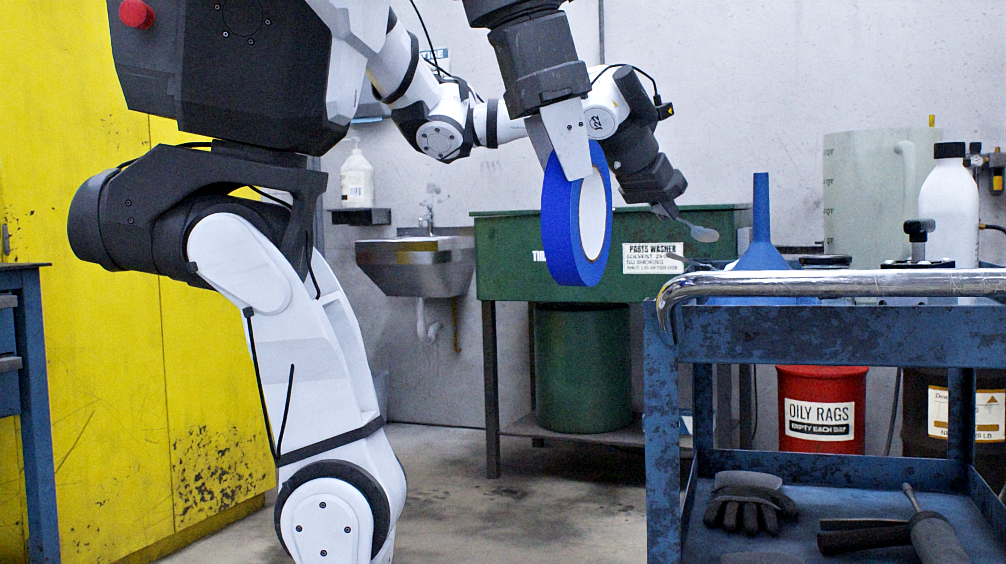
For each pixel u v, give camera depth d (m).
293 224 1.067
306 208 1.084
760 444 3.423
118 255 1.073
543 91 0.645
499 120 1.400
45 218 2.143
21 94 2.083
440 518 2.807
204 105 0.994
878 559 1.220
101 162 2.294
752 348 0.874
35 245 2.119
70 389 2.211
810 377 2.951
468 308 3.900
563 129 0.664
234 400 2.762
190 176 1.038
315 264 1.170
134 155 2.393
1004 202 3.011
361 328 4.143
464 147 1.404
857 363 0.848
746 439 3.246
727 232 2.760
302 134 1.017
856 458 1.529
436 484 3.159
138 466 2.412
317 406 1.064
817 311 0.854
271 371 1.056
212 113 0.999
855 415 2.962
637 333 3.589
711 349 0.885
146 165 1.040
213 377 2.676
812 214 3.271
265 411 1.041
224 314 2.718
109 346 2.320
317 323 1.029
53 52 2.161
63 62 2.187
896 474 1.513
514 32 0.656
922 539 1.171
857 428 2.972
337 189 4.130
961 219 1.064
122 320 2.359
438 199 3.914
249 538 2.683
